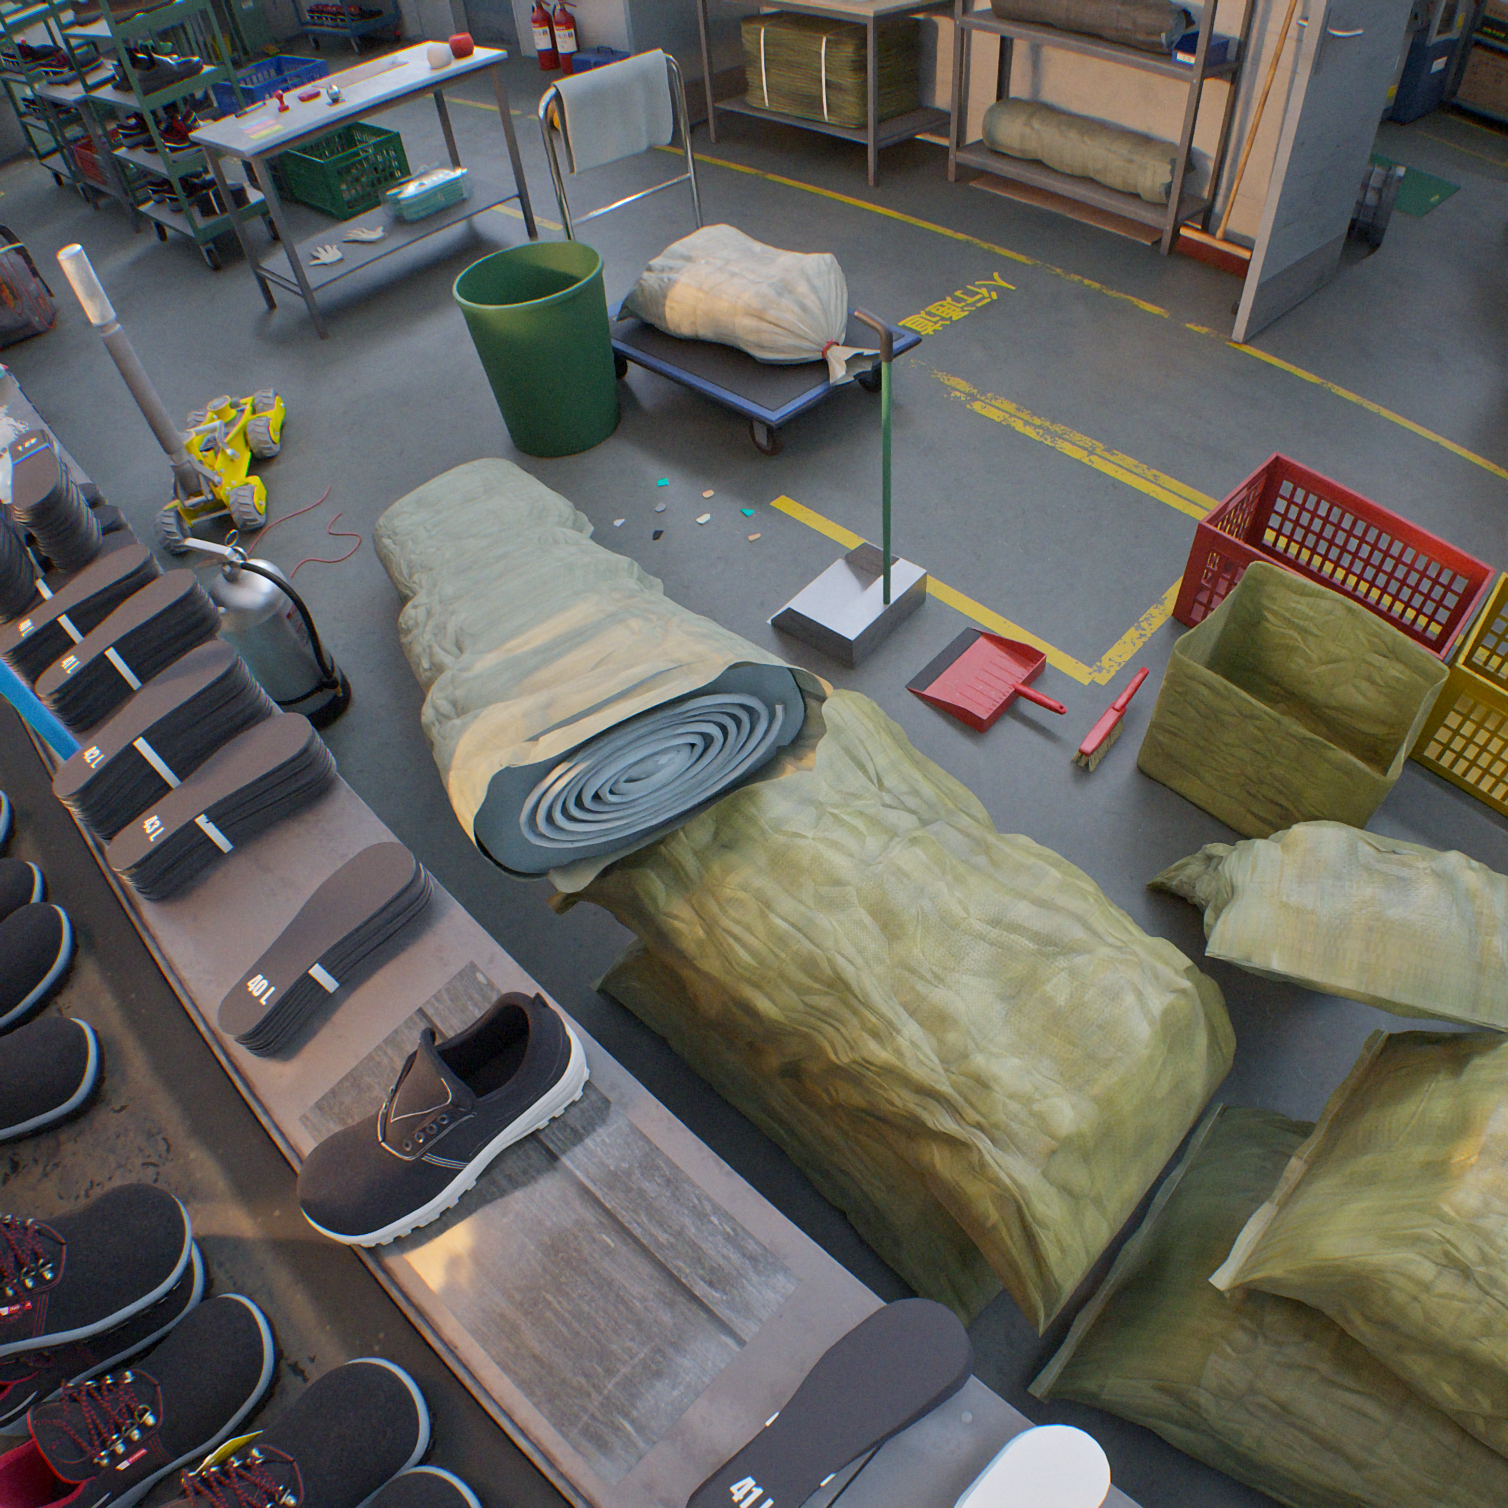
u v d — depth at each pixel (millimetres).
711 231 2578
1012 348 3009
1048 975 1123
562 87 2194
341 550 2434
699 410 2778
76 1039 817
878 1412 683
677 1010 1484
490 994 931
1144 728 2113
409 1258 784
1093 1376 1264
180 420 2863
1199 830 1966
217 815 976
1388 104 4710
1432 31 4382
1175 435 2753
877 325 1620
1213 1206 1374
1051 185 3577
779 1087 1377
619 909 1263
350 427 2777
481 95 4844
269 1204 801
